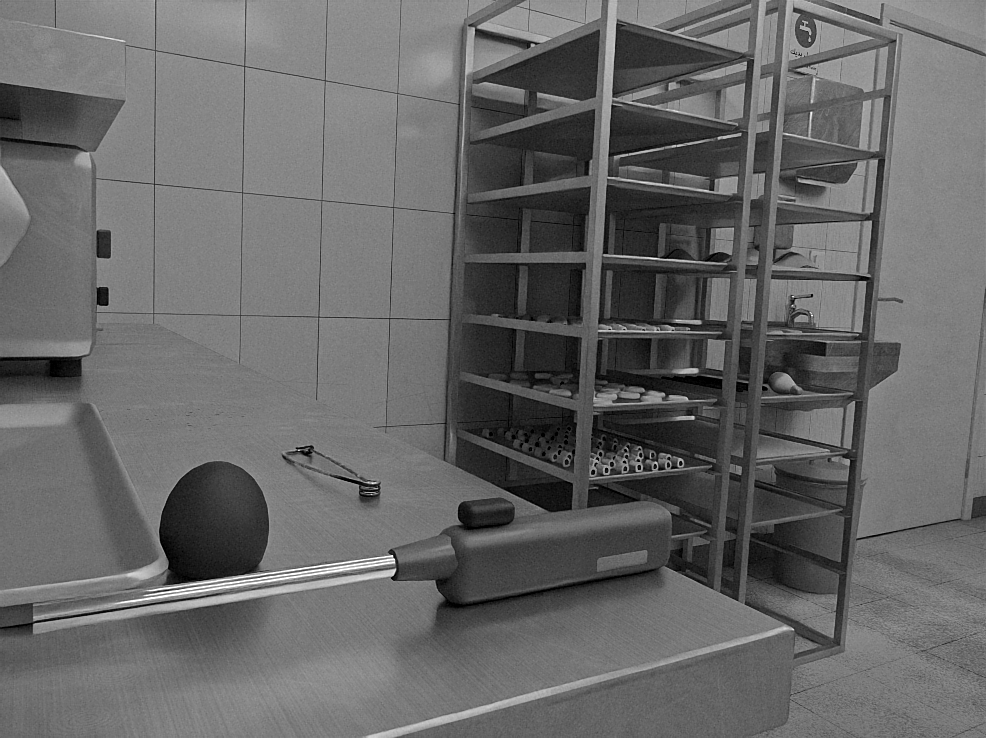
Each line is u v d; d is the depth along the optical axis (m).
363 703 0.234
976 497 3.774
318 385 2.070
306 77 1.969
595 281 1.672
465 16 2.169
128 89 1.773
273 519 0.405
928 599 2.702
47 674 0.242
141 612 0.248
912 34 3.159
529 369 2.400
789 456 2.148
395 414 2.191
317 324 2.051
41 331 0.840
